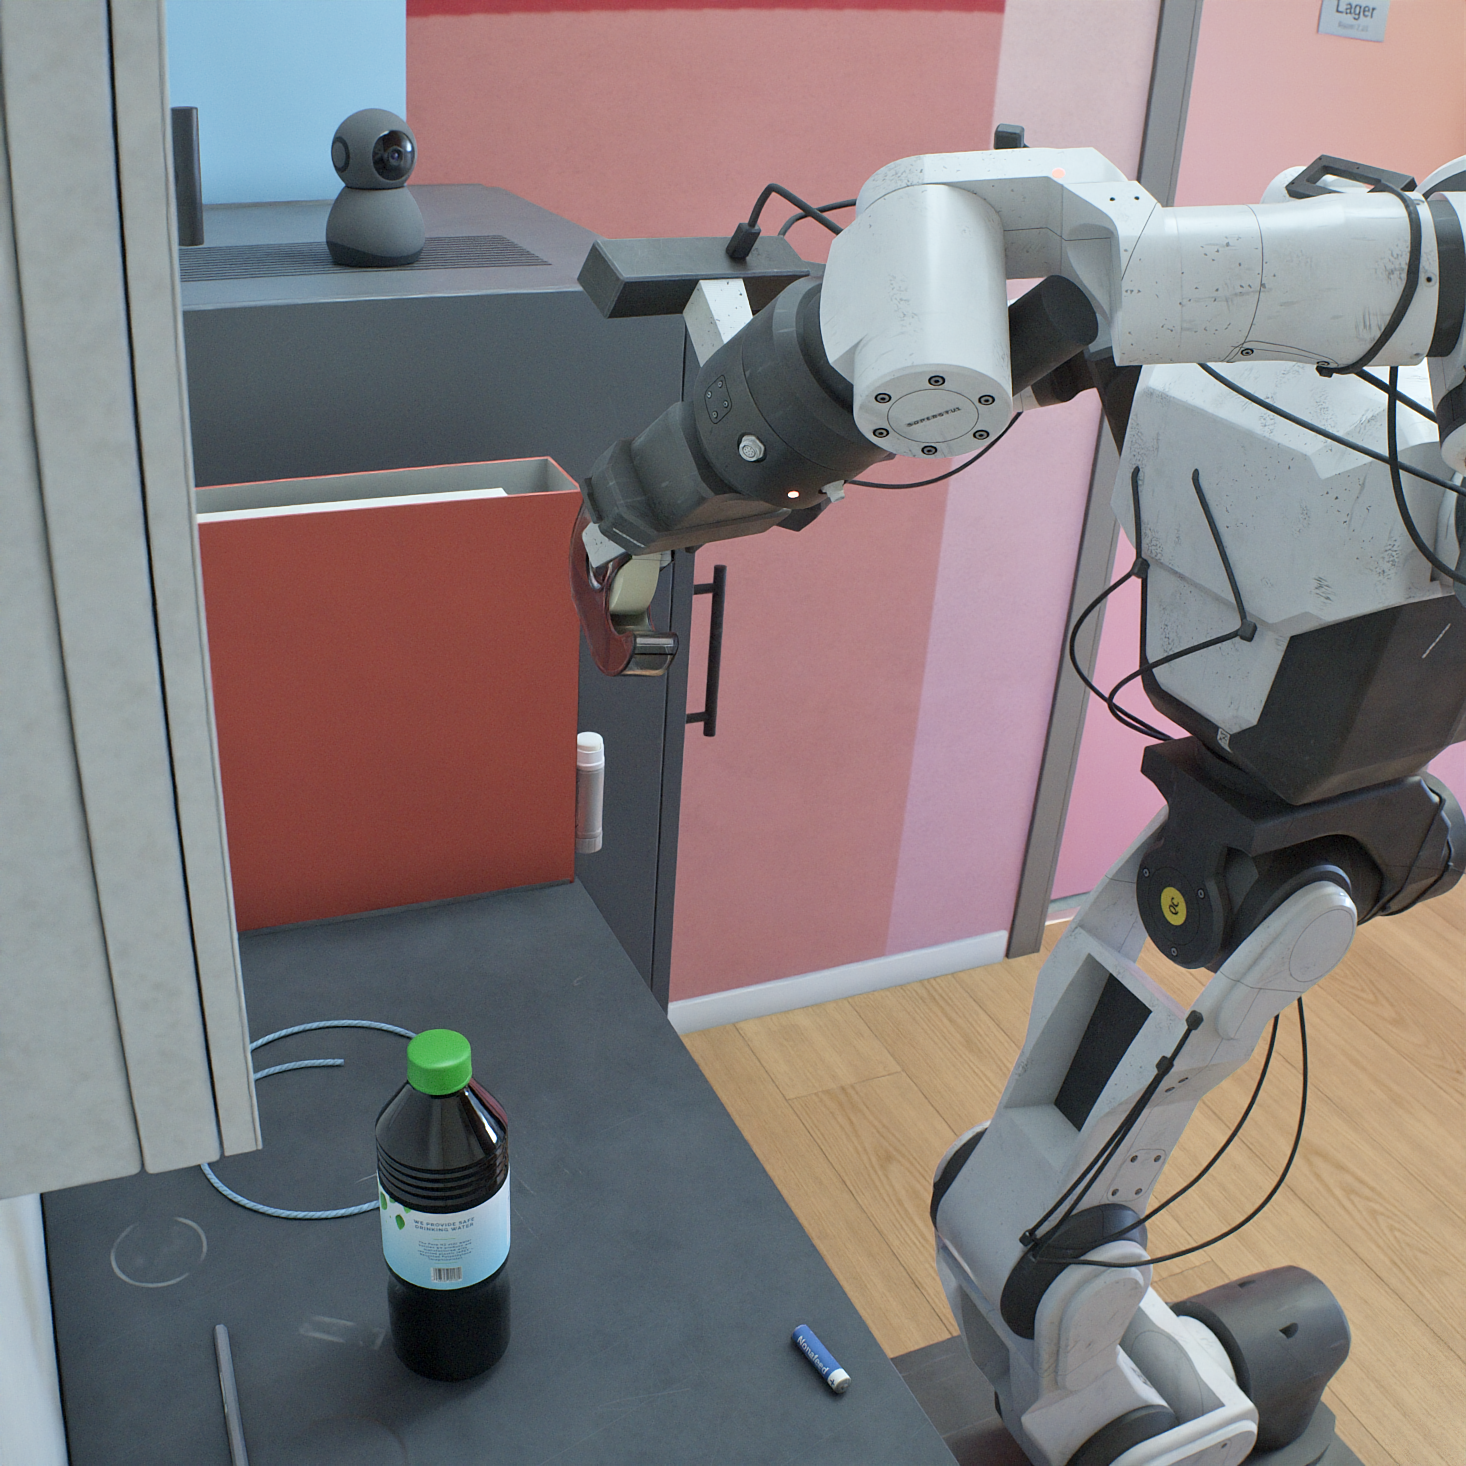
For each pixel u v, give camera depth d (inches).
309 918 44.20
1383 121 92.52
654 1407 30.08
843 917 98.59
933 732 94.47
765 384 26.37
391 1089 38.25
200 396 42.82
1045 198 24.75
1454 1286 79.60
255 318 42.44
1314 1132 91.01
